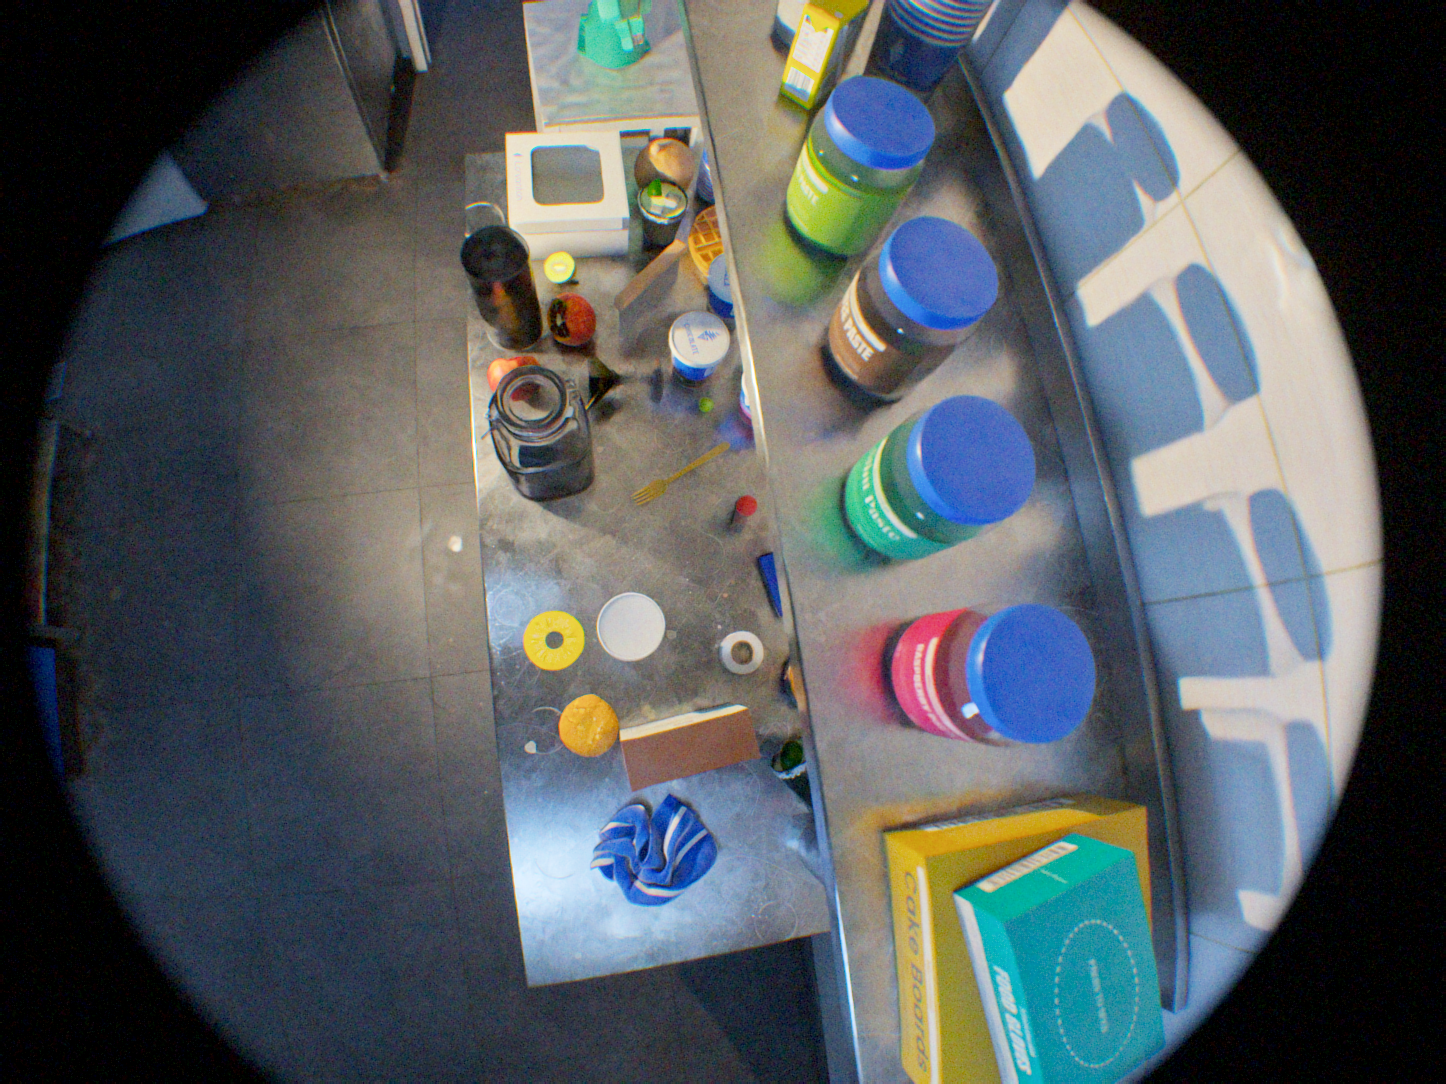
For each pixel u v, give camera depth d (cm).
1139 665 48.2
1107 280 48.2
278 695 166.5
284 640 169.5
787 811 94.1
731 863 91.4
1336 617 32.1
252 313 185.5
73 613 159.7
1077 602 52.4
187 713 161.2
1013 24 50.9
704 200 112.6
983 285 42.0
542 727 91.2
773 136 57.2
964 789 47.8
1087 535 52.9
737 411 105.3
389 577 177.4
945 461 38.8
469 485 185.8
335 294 190.8
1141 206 43.0
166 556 168.1
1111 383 49.8
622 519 98.9
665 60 136.7
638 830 87.0
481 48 218.1
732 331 108.1
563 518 97.5
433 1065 153.3
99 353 174.8
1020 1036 33.7
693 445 103.0
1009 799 48.2
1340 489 31.1
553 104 129.6
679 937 88.3
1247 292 35.6
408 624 175.8
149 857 151.1
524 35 222.2
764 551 101.4
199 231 187.8
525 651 92.9
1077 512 53.8
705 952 88.4
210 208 189.9
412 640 175.1
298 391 183.3
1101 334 50.0
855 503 47.6
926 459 38.6
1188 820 45.2
